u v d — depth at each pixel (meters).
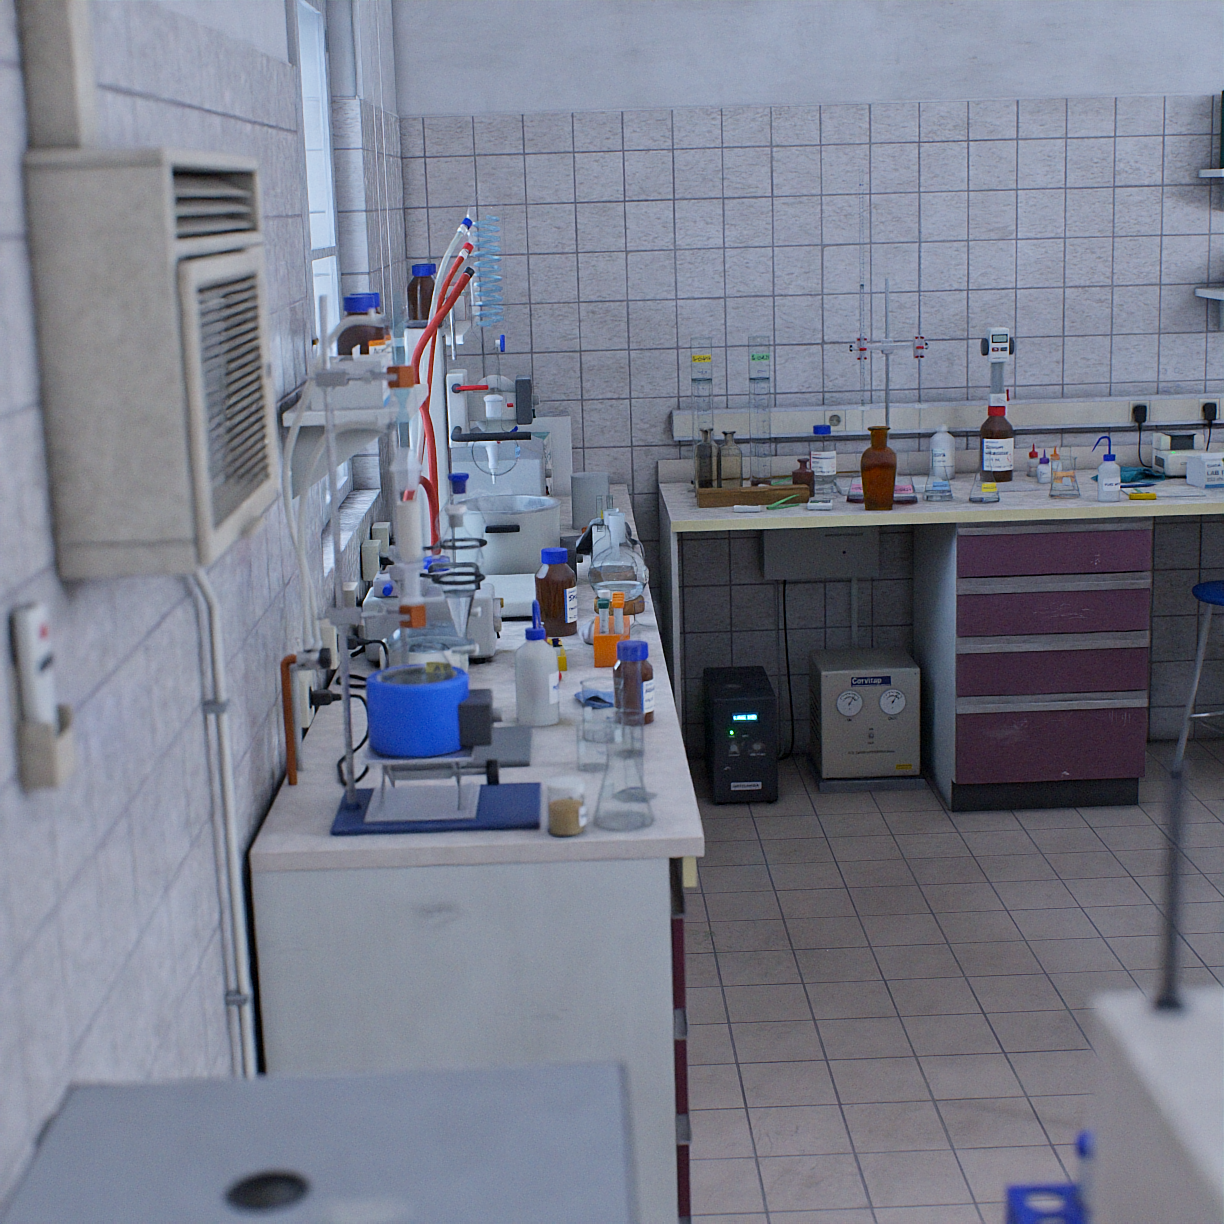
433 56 5.930
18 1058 1.663
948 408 6.130
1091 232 6.073
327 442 2.810
